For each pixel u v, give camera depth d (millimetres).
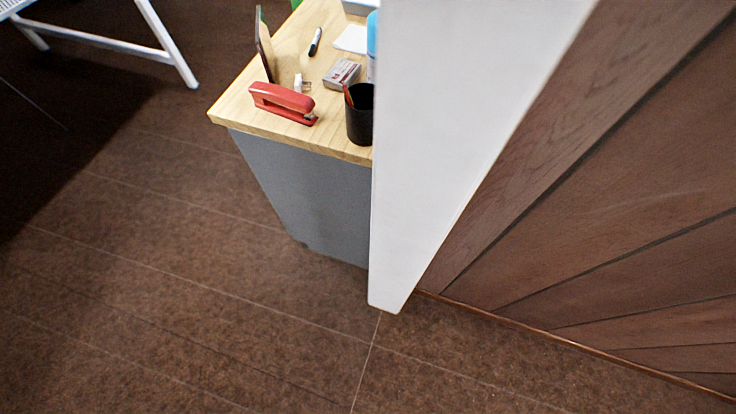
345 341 1159
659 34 260
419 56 229
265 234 1383
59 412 1040
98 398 1061
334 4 895
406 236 523
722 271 493
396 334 1173
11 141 1652
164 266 1303
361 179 680
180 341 1155
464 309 1198
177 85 1893
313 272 1295
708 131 314
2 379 1088
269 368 1111
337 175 702
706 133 316
